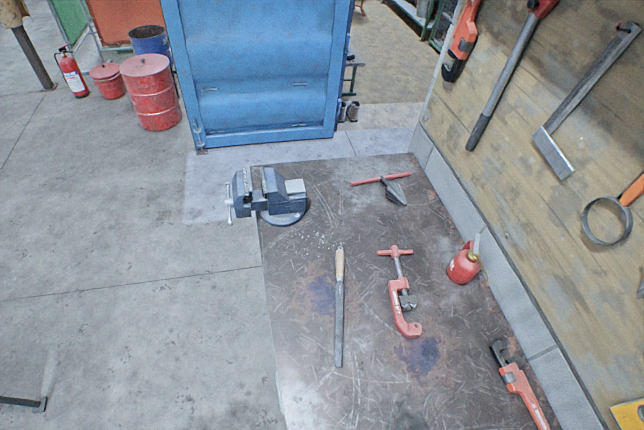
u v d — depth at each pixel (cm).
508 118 82.3
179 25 183.3
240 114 243.3
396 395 79.3
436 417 76.5
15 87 305.0
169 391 151.4
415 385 81.1
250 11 190.0
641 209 53.0
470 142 94.8
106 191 226.1
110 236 203.0
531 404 78.0
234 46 202.0
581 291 67.3
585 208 62.4
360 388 79.8
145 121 263.7
